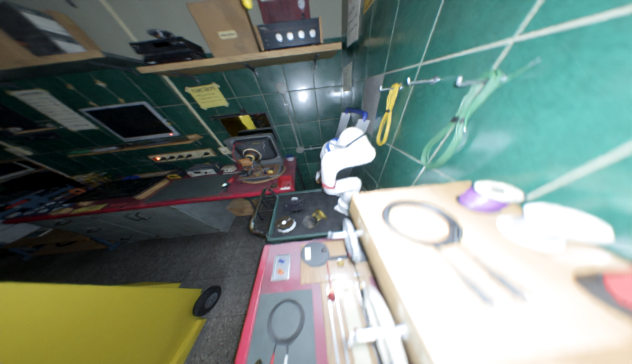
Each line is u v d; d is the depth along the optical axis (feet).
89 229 3.946
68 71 2.519
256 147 3.263
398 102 1.409
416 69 1.121
